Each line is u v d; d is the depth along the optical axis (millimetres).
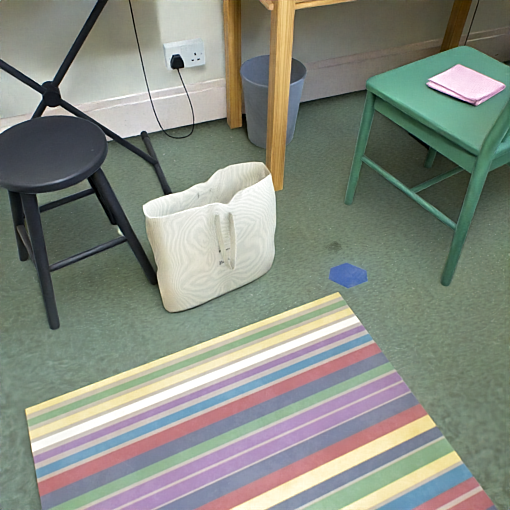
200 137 2044
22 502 1110
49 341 1390
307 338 1391
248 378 1309
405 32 2184
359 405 1259
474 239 1656
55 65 1770
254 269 1483
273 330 1409
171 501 1107
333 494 1117
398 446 1189
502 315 1451
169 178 1868
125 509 1096
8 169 1176
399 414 1243
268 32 1963
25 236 1431
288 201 1782
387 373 1319
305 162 1934
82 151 1224
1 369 1332
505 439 1206
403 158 1951
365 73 2238
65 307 1468
